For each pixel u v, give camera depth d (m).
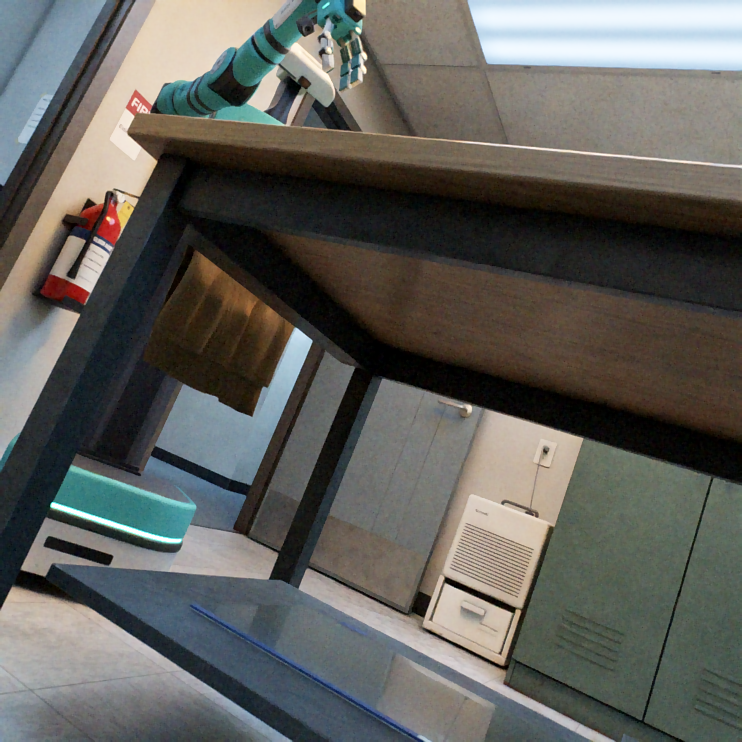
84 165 2.051
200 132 0.765
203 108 1.433
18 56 3.347
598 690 2.122
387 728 0.681
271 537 3.264
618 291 0.562
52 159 1.942
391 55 3.162
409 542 2.982
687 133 2.898
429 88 3.293
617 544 2.245
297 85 1.725
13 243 1.904
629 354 0.886
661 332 0.775
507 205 0.628
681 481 2.234
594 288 0.575
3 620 1.130
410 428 3.172
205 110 1.439
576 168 0.555
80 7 3.303
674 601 2.123
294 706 0.638
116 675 1.092
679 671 2.054
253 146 0.724
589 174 0.549
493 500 3.080
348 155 0.662
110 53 2.017
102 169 2.108
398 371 1.382
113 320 0.779
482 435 3.208
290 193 0.744
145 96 2.177
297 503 3.271
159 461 5.932
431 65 3.119
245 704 0.634
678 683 2.044
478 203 0.641
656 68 2.604
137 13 2.061
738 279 0.521
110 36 2.025
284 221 0.733
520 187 0.588
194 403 6.204
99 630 1.262
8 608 1.191
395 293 1.025
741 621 2.035
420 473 3.075
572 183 0.554
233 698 0.641
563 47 2.687
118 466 1.644
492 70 2.985
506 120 3.303
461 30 2.827
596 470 2.353
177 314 1.027
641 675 2.090
